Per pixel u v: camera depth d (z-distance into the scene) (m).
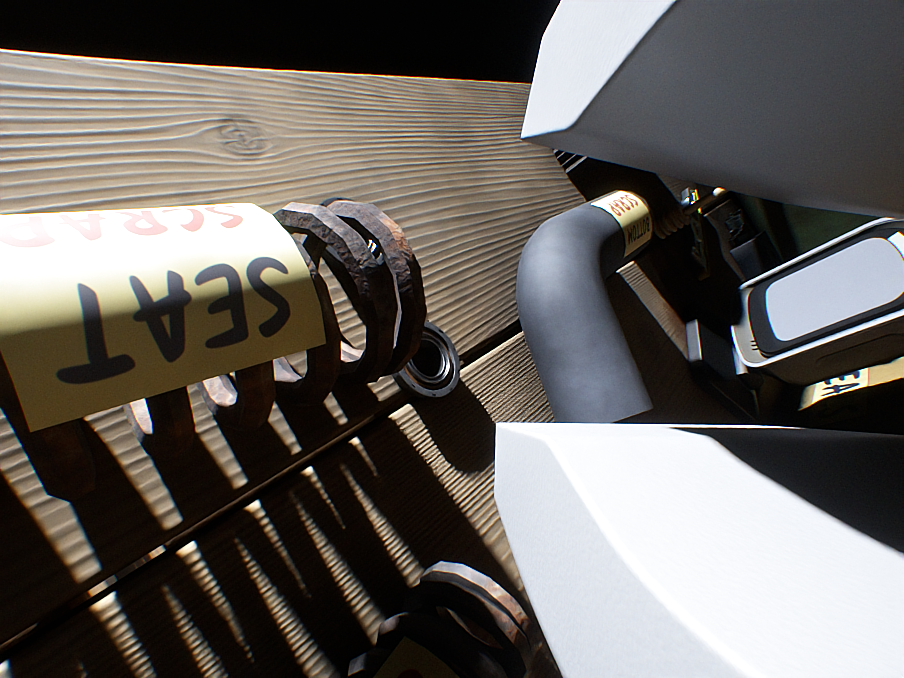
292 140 0.219
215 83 0.205
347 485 0.176
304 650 0.148
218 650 0.135
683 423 0.346
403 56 1.891
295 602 0.151
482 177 0.303
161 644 0.128
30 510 0.122
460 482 0.207
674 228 0.434
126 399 0.095
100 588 0.381
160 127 0.182
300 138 0.223
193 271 0.106
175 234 0.109
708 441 0.062
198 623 0.135
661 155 0.060
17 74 0.158
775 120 0.051
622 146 0.059
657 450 0.057
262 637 0.143
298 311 0.121
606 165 0.425
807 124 0.051
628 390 0.230
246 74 0.217
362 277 0.140
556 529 0.051
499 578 0.202
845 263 0.338
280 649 0.144
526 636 0.148
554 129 0.060
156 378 0.099
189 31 1.307
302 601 0.153
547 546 0.053
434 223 0.259
